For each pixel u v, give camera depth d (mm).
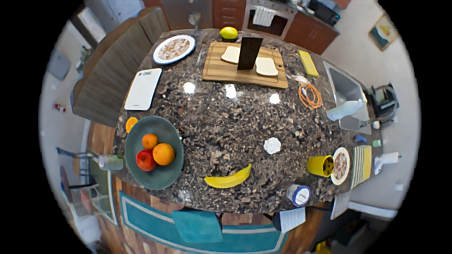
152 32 654
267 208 331
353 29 589
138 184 322
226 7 1125
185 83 443
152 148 327
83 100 320
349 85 618
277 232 978
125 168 332
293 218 529
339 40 972
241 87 449
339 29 872
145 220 909
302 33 1288
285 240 922
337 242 649
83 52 563
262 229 1000
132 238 719
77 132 838
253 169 371
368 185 469
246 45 322
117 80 581
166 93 428
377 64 416
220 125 405
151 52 496
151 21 562
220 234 475
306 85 480
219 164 370
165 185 282
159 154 290
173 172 332
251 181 359
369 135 440
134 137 328
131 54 594
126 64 598
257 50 347
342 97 738
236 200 338
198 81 448
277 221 531
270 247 890
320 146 402
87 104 364
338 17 723
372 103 522
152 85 416
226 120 411
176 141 362
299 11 900
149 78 426
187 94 430
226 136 396
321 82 499
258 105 433
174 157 355
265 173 368
